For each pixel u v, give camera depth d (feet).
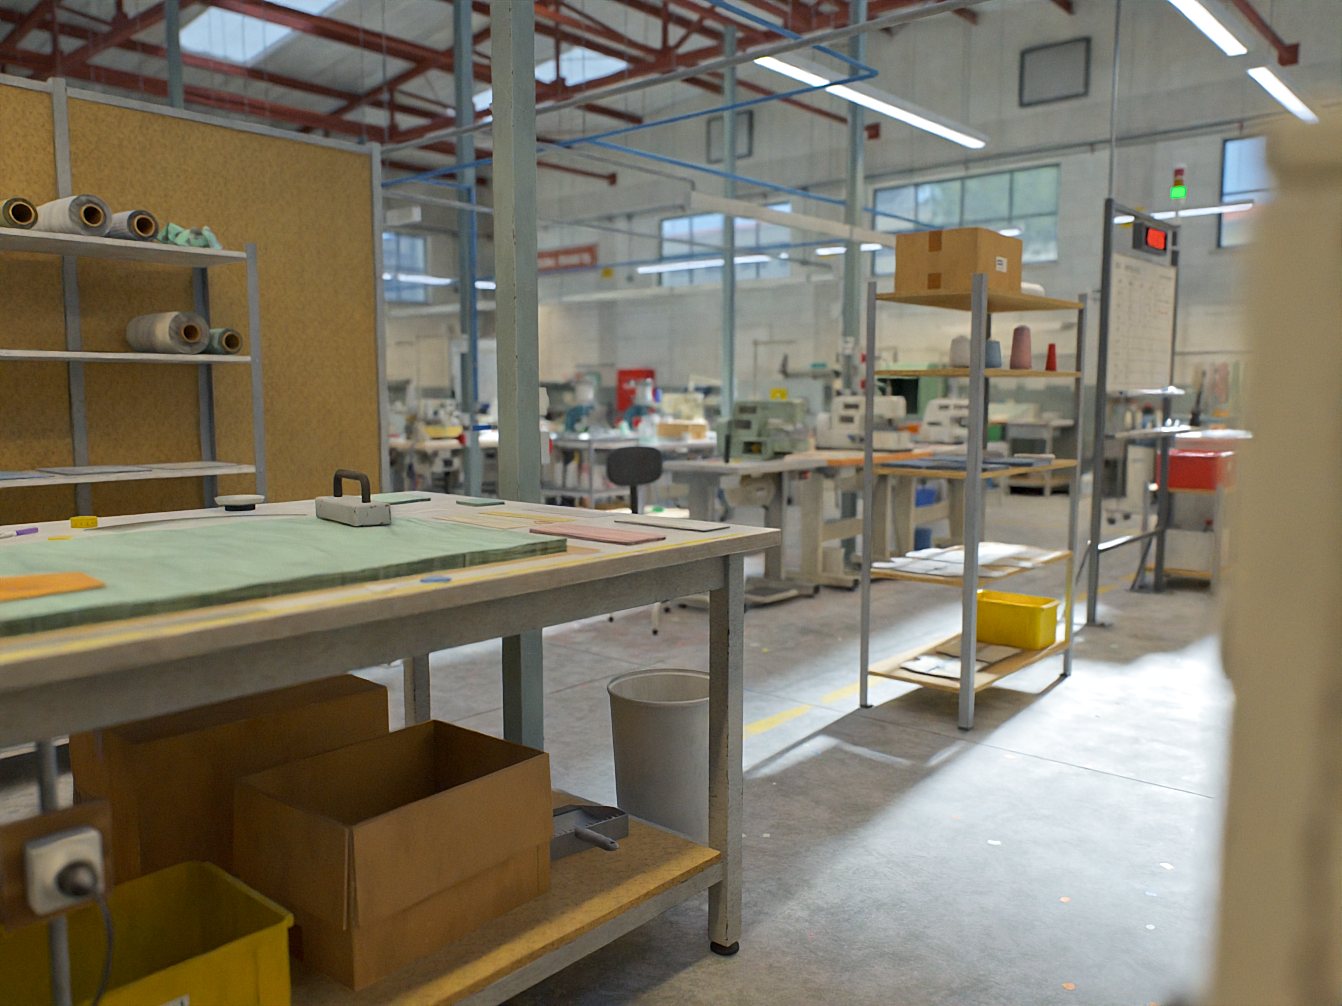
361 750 6.429
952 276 11.414
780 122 45.660
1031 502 35.153
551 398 56.709
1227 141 34.636
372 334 13.795
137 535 5.949
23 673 3.490
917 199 42.090
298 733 6.701
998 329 38.042
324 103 45.557
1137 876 8.073
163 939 5.380
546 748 10.959
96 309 11.250
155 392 11.772
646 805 8.089
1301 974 1.101
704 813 8.178
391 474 23.299
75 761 6.703
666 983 6.614
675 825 8.085
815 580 20.086
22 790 9.803
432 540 5.765
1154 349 18.108
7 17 34.884
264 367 12.712
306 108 46.113
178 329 10.751
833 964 6.833
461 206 18.935
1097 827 8.979
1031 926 7.319
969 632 11.401
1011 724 11.752
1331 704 1.066
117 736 6.141
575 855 6.798
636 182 51.411
